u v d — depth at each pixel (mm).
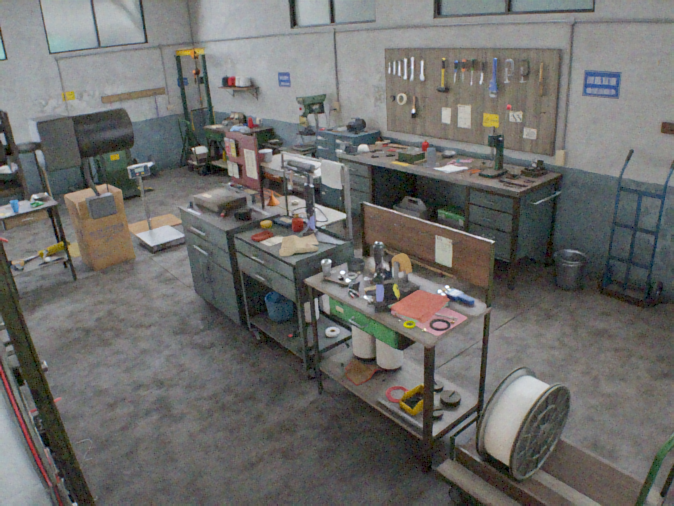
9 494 877
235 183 4104
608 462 2295
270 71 7227
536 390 2157
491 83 4478
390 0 5181
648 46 3471
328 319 3673
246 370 3488
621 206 3991
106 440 2912
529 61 4198
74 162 793
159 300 4505
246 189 3987
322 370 3101
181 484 2592
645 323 3657
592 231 4251
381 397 2815
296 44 6591
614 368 3217
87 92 7925
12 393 803
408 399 2715
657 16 3359
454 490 2344
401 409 2714
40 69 7394
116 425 3031
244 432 2933
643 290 3920
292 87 6937
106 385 3404
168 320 4172
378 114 5827
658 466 1494
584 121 4023
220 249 3749
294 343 3417
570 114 4097
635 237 3758
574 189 4269
